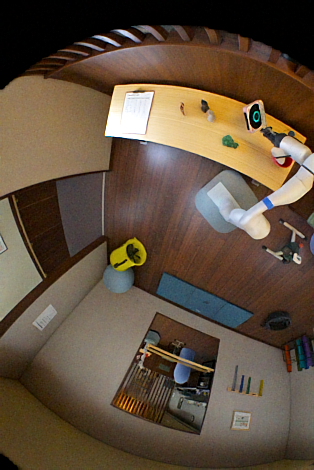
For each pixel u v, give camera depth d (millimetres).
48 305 1368
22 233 1584
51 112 437
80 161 964
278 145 318
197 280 2074
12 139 345
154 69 309
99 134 939
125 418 1164
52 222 2107
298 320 1821
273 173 592
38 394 971
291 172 843
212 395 1595
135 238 1944
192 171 1193
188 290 2221
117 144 1190
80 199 1840
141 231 1865
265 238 1335
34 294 1149
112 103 553
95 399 1224
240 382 1795
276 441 995
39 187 1515
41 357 1301
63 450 421
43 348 1390
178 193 1385
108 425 1043
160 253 1995
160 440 1044
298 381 1686
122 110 583
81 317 1912
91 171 1157
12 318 889
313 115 207
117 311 2183
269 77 155
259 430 1192
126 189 1535
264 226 420
